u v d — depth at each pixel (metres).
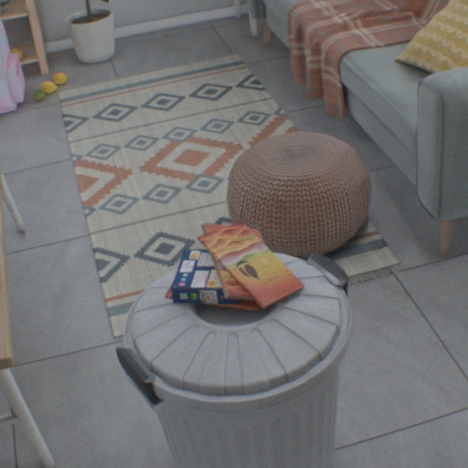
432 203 2.381
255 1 3.901
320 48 3.093
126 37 4.464
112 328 2.415
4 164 3.366
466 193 2.344
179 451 1.675
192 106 3.614
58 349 2.366
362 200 2.518
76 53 4.218
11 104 3.750
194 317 1.562
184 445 1.634
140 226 2.855
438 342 2.226
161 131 3.442
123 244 2.774
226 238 1.612
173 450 1.708
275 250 2.539
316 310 1.571
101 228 2.871
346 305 1.633
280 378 1.462
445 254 2.537
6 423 1.898
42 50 4.063
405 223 2.715
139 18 4.449
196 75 3.898
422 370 2.144
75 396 2.197
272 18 3.790
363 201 2.523
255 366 1.467
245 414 1.493
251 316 1.585
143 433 2.063
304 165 2.499
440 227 2.517
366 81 2.734
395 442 1.949
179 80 3.869
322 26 3.136
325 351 1.511
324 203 2.430
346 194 2.455
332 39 3.017
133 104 3.699
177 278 1.591
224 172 3.104
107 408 2.149
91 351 2.346
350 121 3.358
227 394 1.461
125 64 4.129
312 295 1.609
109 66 4.131
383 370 2.162
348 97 3.009
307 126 3.357
